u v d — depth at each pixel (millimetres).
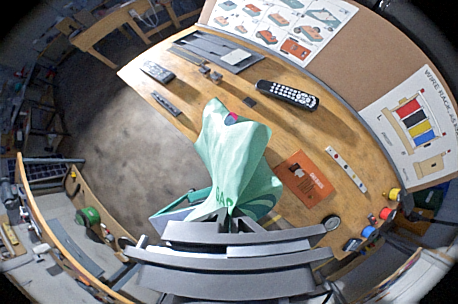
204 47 376
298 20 205
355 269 882
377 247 843
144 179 1279
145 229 1266
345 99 314
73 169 1186
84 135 1383
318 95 344
